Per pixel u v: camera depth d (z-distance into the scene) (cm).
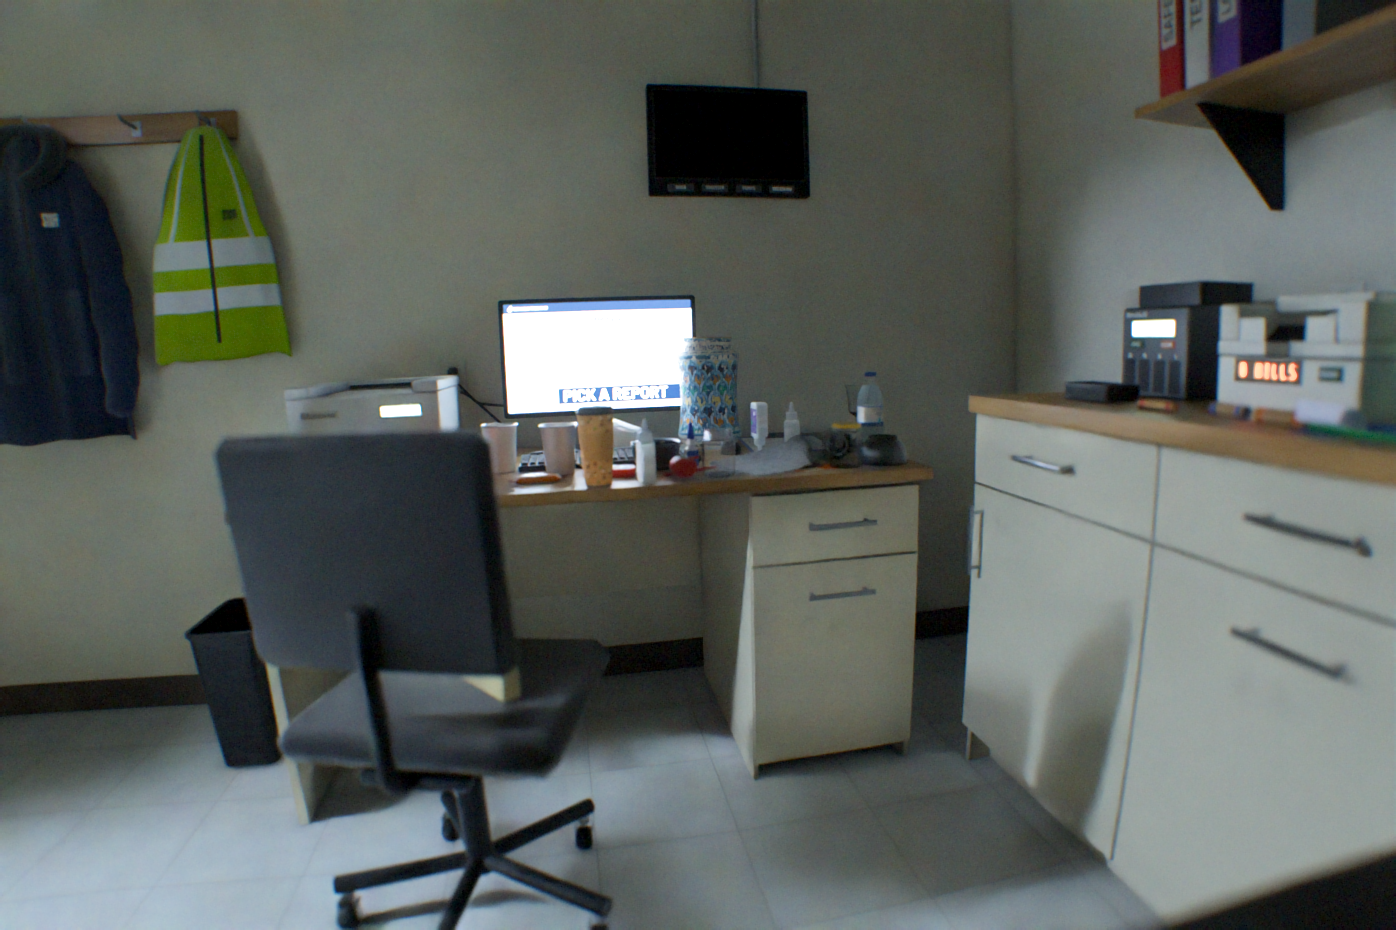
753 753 171.2
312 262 196.9
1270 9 118.4
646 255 215.6
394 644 94.7
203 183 179.4
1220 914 35.7
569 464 167.7
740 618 176.7
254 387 198.5
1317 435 85.7
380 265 200.9
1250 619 92.8
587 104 205.5
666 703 213.2
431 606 92.8
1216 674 98.7
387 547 91.0
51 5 171.9
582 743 191.0
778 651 166.7
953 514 248.7
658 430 224.2
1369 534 75.8
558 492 148.9
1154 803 110.9
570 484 155.9
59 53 174.1
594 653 135.7
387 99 194.1
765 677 167.0
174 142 183.0
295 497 90.0
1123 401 135.9
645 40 205.7
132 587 198.9
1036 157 222.9
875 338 233.6
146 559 198.7
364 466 88.3
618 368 203.8
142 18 177.0
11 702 195.5
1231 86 122.5
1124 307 191.4
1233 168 151.3
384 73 192.8
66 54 174.4
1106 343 199.9
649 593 231.3
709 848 147.5
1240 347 119.1
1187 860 103.4
